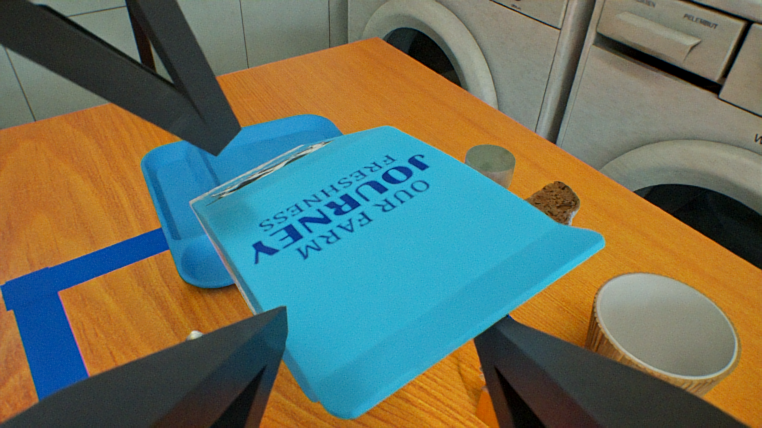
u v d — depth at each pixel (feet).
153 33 0.408
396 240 0.535
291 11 4.718
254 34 4.625
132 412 0.257
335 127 2.523
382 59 3.243
